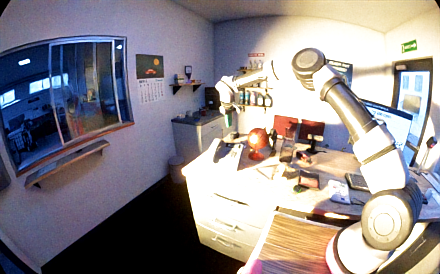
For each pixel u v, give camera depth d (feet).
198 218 2.897
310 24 5.143
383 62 3.728
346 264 0.523
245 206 2.078
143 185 5.469
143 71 4.507
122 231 3.721
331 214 1.394
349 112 0.767
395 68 3.051
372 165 0.566
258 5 4.937
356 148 0.712
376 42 3.514
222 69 8.538
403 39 1.693
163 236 3.882
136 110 4.675
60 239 1.906
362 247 0.462
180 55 5.955
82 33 2.044
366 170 0.613
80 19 1.753
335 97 0.868
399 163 0.406
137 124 4.836
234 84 1.861
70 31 1.676
